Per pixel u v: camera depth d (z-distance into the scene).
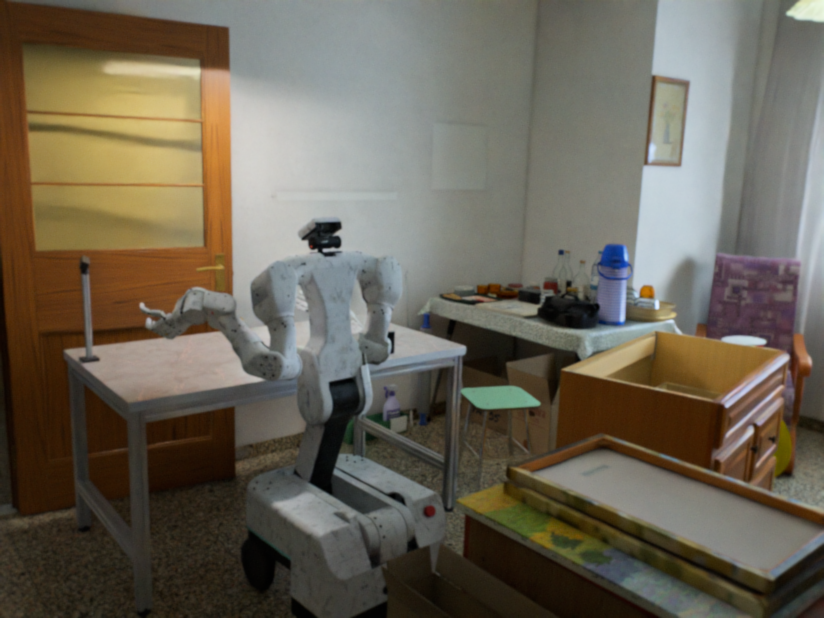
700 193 4.455
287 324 2.339
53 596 2.601
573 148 4.435
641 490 1.669
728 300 4.301
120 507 3.268
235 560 2.870
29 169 2.928
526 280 4.833
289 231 3.770
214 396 2.513
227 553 2.919
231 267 3.399
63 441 3.184
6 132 2.864
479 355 4.755
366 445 4.071
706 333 4.357
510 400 3.460
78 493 3.007
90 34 2.945
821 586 1.356
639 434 2.491
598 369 2.859
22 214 2.942
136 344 3.051
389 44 3.943
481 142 4.456
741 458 2.579
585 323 3.604
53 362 3.107
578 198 4.442
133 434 2.374
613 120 4.198
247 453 3.832
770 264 4.243
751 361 3.093
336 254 2.555
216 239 3.341
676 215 4.342
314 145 3.773
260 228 3.669
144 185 3.151
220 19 3.371
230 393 2.548
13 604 2.547
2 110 2.844
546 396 3.898
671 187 4.264
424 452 3.411
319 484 2.736
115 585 2.679
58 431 3.166
